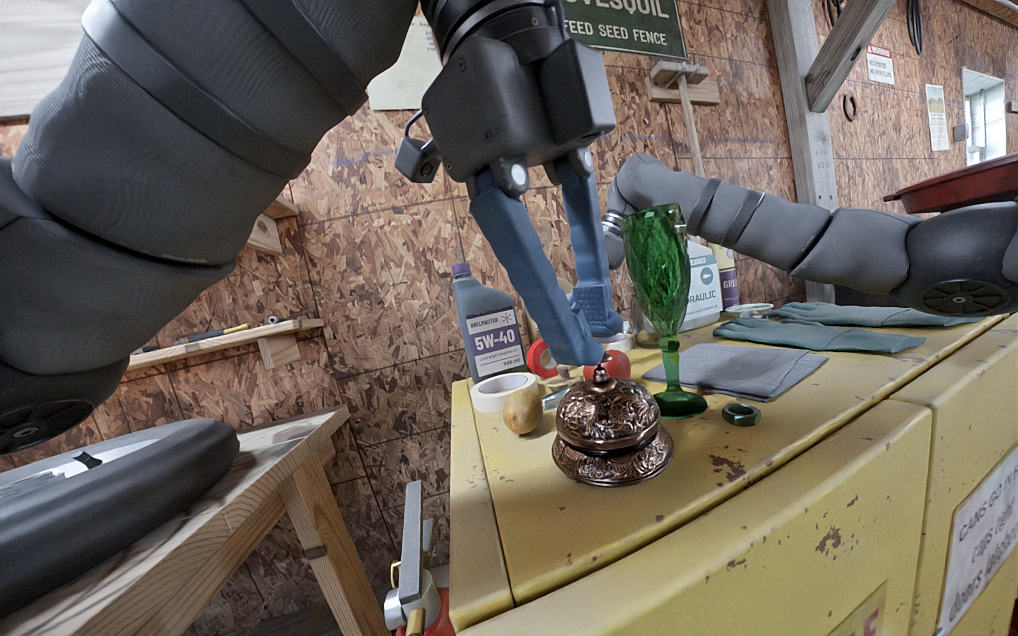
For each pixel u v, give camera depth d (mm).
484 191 118
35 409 94
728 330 420
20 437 96
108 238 89
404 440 682
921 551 184
